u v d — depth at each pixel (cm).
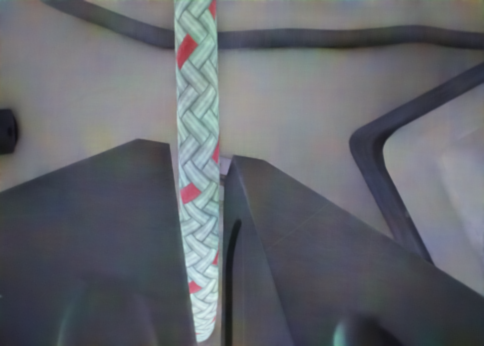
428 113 27.2
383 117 31.5
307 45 32.5
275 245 9.6
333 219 10.6
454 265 25.0
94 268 8.2
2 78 32.2
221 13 32.7
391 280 9.4
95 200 9.6
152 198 10.0
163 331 7.4
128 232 9.1
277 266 9.1
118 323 7.7
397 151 25.6
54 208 9.2
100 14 31.3
